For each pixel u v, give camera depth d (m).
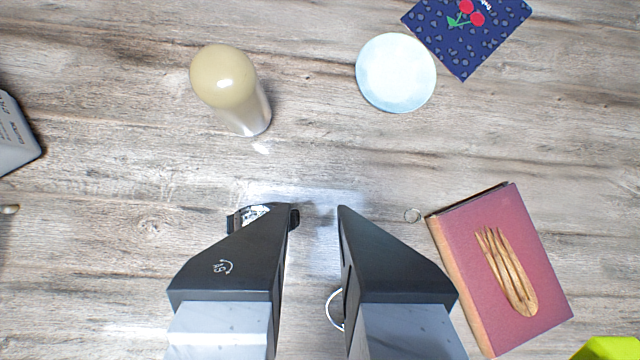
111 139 0.329
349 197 0.349
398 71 0.368
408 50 0.366
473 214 0.337
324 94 0.360
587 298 0.366
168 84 0.342
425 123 0.369
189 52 0.349
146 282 0.317
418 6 0.383
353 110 0.361
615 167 0.389
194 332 0.056
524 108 0.385
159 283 0.319
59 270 0.310
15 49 0.329
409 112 0.368
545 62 0.396
